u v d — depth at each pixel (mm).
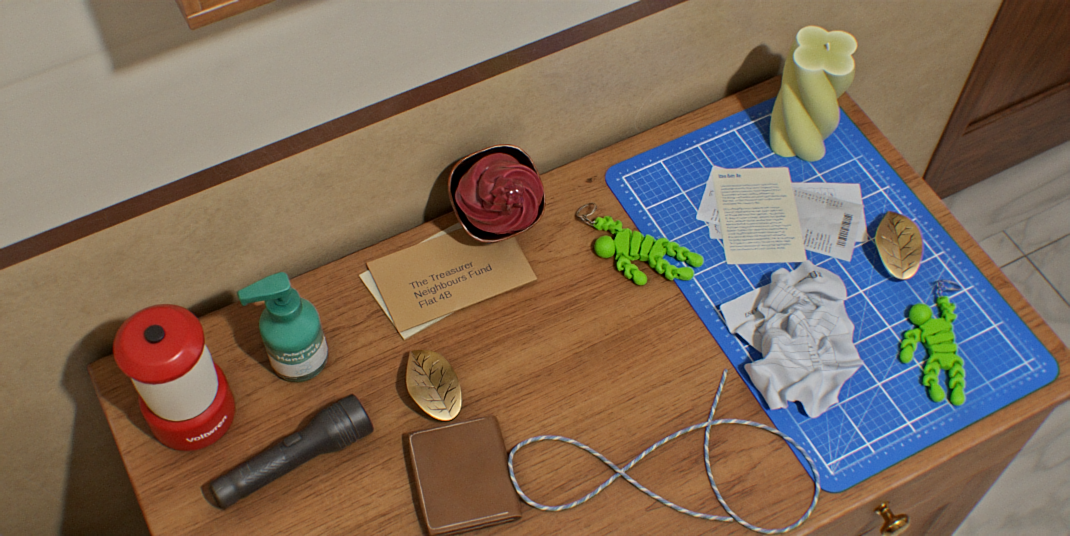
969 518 2092
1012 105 2270
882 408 1289
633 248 1381
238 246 1312
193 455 1264
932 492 1415
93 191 1147
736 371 1315
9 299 1207
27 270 1187
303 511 1232
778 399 1273
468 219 1336
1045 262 2364
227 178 1221
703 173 1450
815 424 1280
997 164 2425
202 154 1178
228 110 1149
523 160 1374
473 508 1215
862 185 1441
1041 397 1299
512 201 1271
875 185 1441
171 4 1023
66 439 1438
